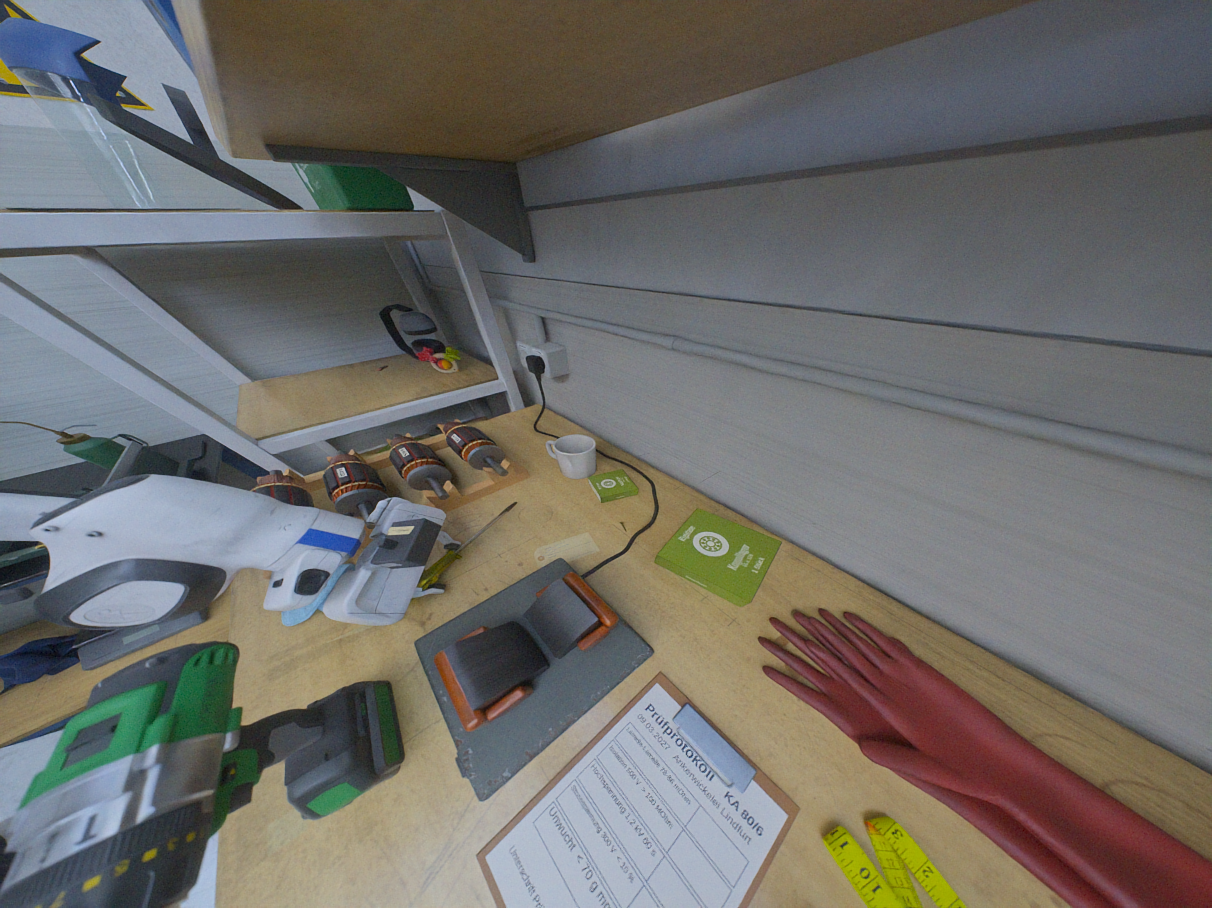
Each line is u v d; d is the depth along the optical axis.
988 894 0.222
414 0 0.129
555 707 0.273
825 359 0.302
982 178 0.183
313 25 0.141
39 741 0.420
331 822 0.258
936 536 0.328
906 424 0.286
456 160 0.390
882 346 0.264
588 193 0.396
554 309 0.578
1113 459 0.212
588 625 0.268
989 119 0.179
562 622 0.285
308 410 0.697
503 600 0.355
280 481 0.513
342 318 0.907
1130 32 0.143
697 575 0.395
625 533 0.496
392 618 0.340
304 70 0.178
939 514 0.313
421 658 0.309
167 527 0.232
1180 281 0.160
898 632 0.365
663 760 0.280
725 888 0.225
